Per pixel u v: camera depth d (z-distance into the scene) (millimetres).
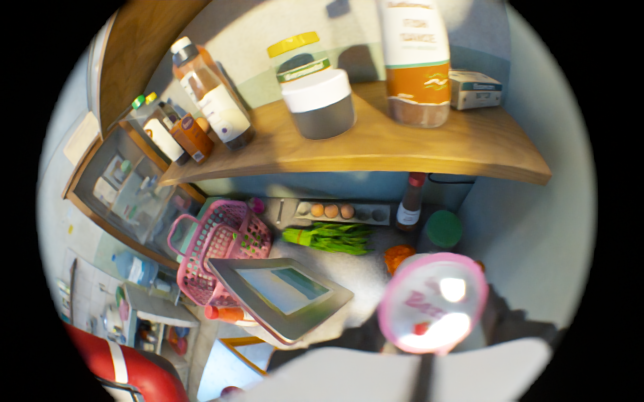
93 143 193
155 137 221
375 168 132
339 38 174
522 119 85
